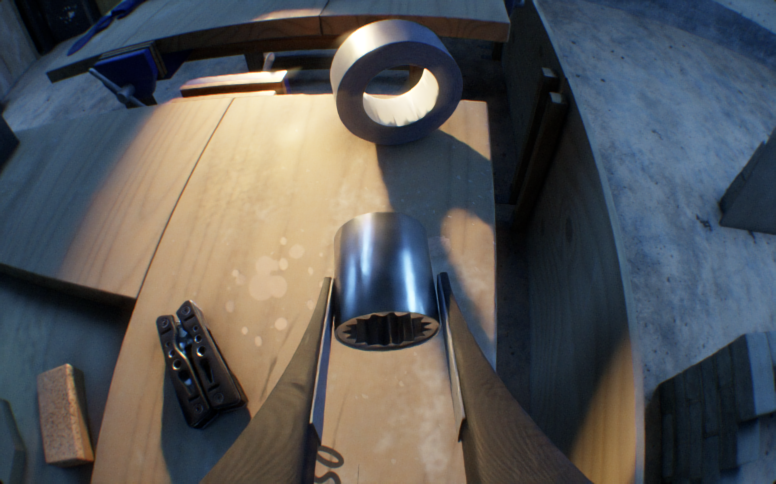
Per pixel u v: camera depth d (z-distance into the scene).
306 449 0.109
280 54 2.101
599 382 0.618
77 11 2.807
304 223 0.380
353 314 0.156
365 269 0.165
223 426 0.276
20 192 0.449
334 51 2.073
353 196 0.395
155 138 0.473
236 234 0.377
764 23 1.977
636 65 2.017
